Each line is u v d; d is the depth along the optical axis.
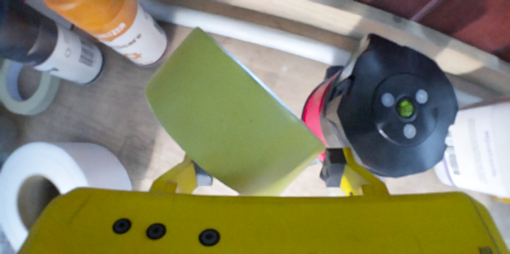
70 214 0.110
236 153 0.138
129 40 0.309
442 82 0.183
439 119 0.180
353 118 0.183
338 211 0.113
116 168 0.375
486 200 0.383
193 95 0.138
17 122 0.408
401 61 0.184
